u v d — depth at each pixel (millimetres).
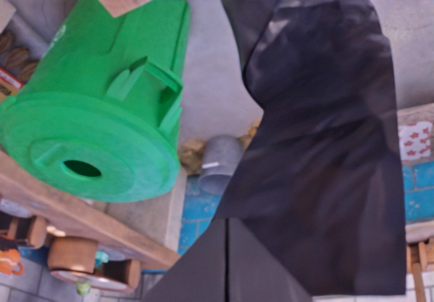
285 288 61
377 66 152
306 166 109
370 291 71
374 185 94
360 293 72
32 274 1916
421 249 1201
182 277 64
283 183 106
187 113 1974
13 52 1475
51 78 842
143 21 1063
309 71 181
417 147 1673
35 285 1914
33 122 823
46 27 1459
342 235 86
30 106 809
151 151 930
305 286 80
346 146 111
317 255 84
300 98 157
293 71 192
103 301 2346
